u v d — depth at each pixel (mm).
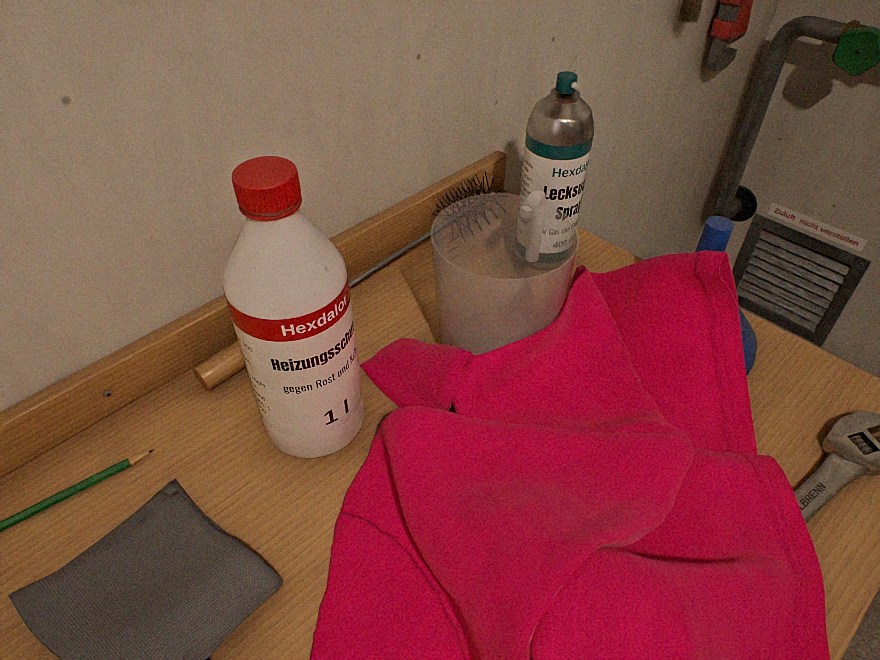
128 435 557
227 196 567
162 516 494
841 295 1411
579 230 774
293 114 573
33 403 518
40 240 472
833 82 1224
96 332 542
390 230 719
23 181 444
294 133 584
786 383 597
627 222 1235
